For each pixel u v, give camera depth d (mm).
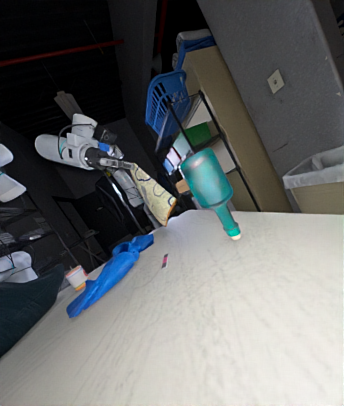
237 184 1233
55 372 182
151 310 194
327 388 74
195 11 2618
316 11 617
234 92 1089
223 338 119
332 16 654
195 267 232
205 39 1068
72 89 2751
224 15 894
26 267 706
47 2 1691
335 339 87
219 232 303
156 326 165
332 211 655
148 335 160
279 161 1077
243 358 101
